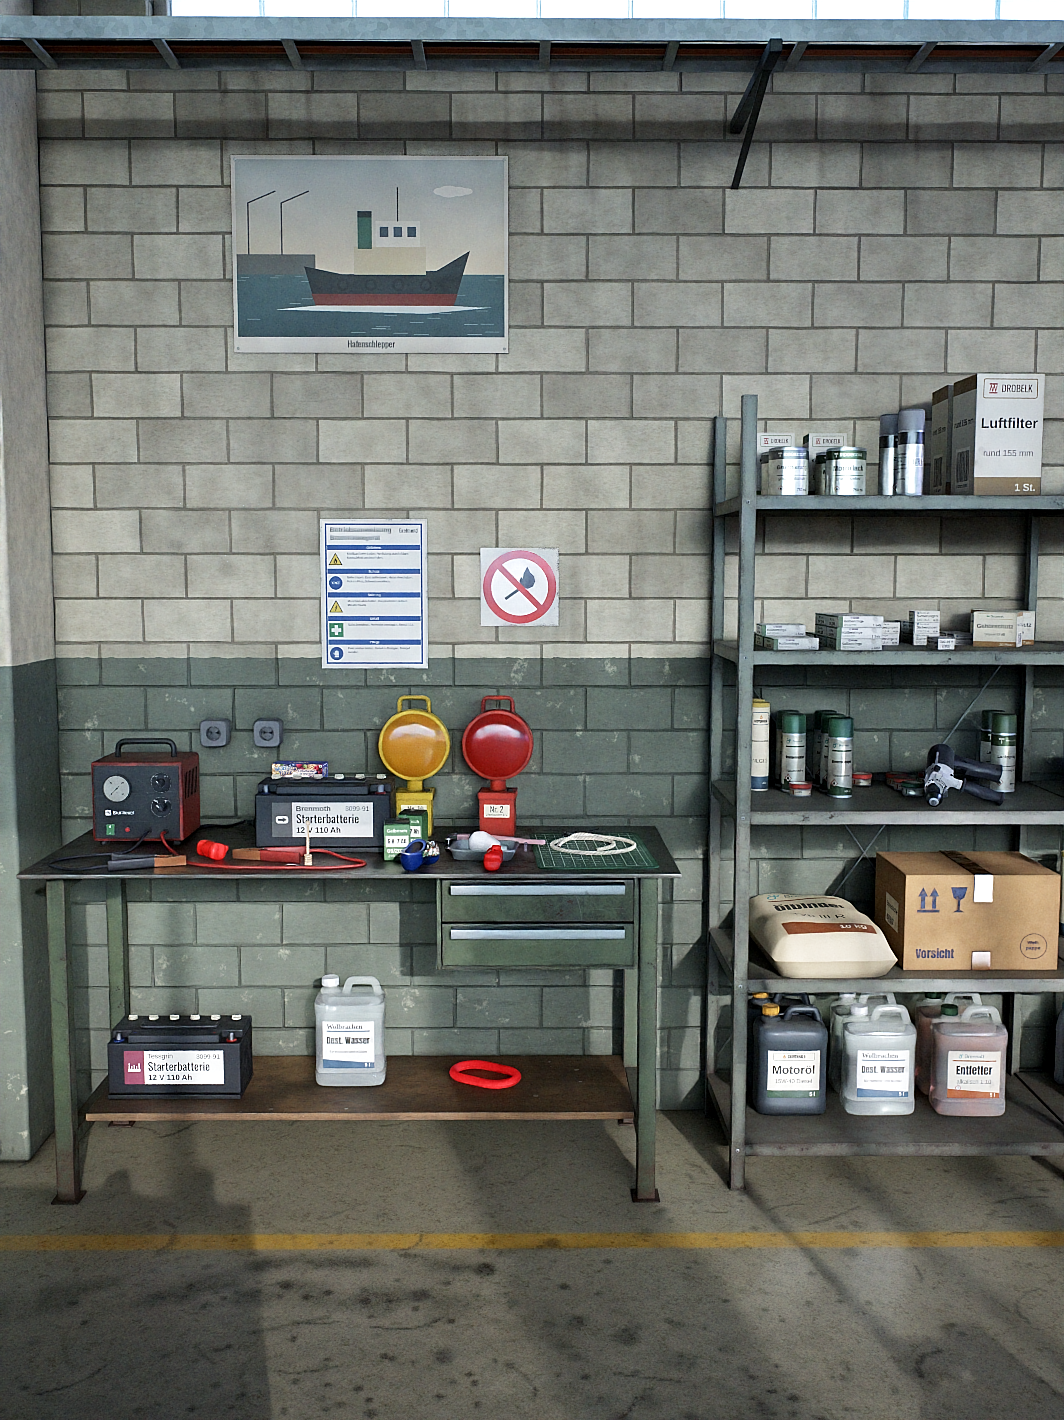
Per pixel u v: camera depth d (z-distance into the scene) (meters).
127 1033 3.638
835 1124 3.621
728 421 3.826
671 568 3.866
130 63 3.350
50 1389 2.651
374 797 3.538
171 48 3.269
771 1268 3.111
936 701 3.910
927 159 3.760
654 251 3.778
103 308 3.780
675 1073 4.014
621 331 3.799
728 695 3.903
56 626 3.867
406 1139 3.814
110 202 3.752
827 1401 2.614
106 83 3.720
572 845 3.620
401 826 3.434
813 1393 2.640
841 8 3.814
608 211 3.766
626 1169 3.624
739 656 3.371
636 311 3.794
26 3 3.641
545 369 3.807
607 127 3.744
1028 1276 3.077
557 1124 3.917
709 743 3.917
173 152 3.740
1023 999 4.001
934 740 3.922
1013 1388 2.656
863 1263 3.134
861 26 3.165
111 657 3.877
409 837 3.438
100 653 3.875
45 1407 2.594
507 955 3.370
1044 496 3.342
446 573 3.861
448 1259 3.151
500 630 3.879
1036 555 3.848
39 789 3.738
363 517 3.844
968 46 3.251
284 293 3.776
